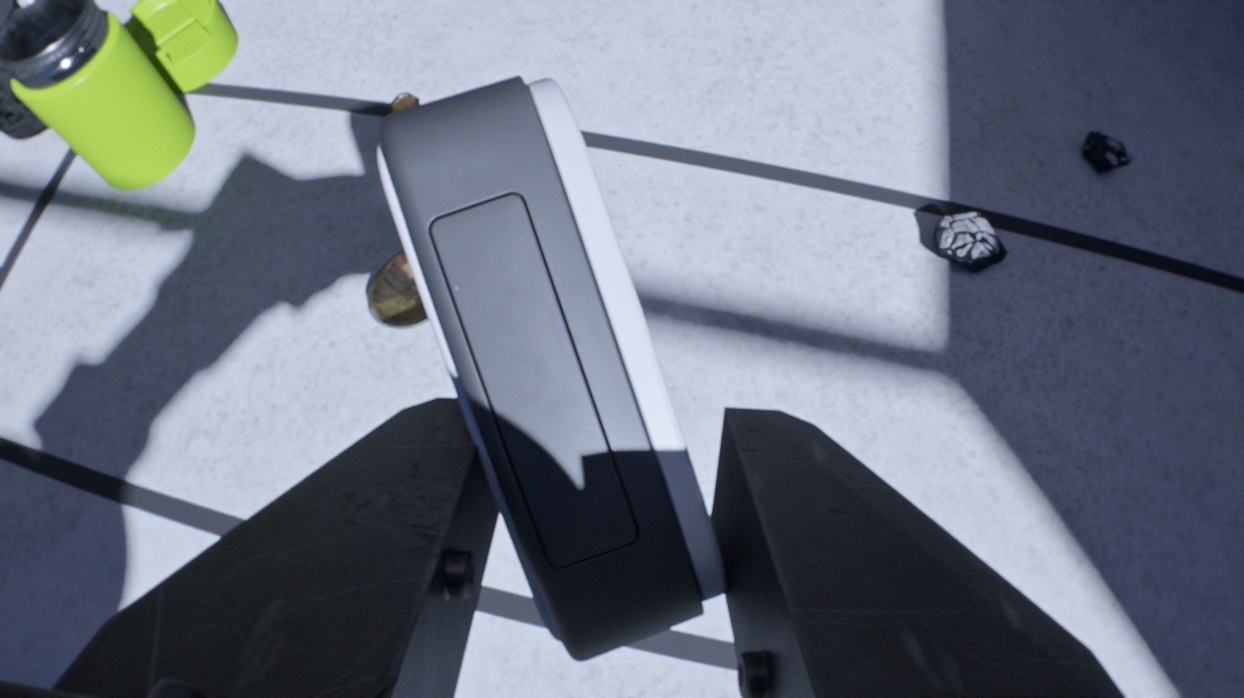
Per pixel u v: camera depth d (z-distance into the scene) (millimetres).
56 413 342
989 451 332
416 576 74
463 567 81
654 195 391
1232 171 404
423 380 349
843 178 396
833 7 453
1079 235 382
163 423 340
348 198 393
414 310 357
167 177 403
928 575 78
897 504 92
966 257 356
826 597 74
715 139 407
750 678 77
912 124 412
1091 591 304
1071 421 338
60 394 347
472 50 437
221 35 425
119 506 323
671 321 361
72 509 322
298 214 389
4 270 379
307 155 406
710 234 381
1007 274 371
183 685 50
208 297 369
